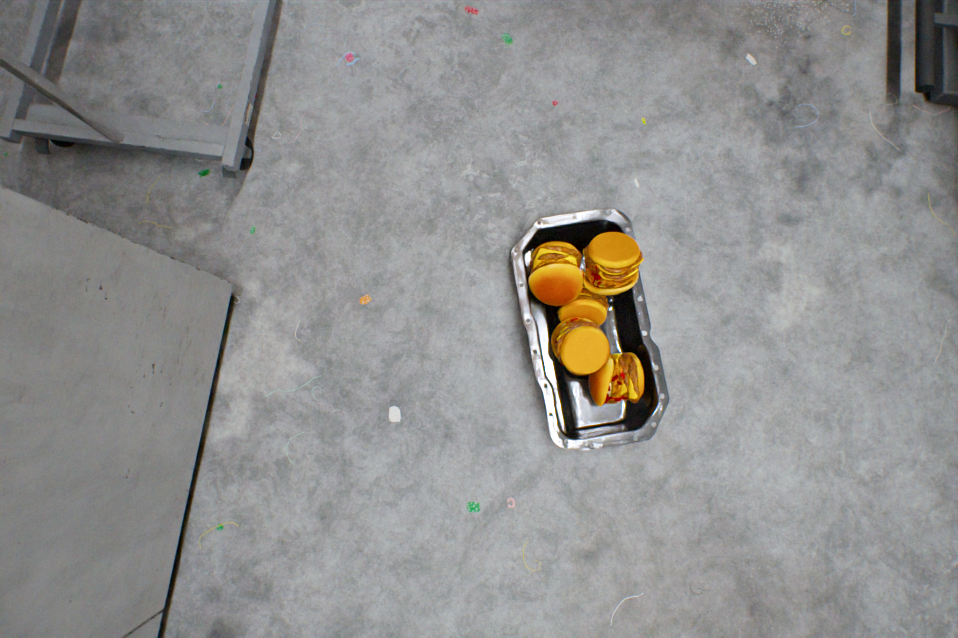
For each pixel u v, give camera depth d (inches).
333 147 46.54
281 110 47.09
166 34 48.26
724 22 48.42
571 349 38.21
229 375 43.46
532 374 43.45
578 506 41.85
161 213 45.62
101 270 27.36
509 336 43.94
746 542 41.42
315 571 41.11
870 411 42.98
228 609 40.69
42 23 42.72
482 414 42.96
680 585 40.94
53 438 25.71
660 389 38.60
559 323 44.04
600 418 42.44
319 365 43.58
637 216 45.55
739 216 45.54
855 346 43.80
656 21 48.43
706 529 41.58
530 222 45.47
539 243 42.57
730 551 41.32
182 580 41.02
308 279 44.70
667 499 41.93
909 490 42.02
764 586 40.93
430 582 40.98
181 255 45.04
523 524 41.64
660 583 40.96
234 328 44.06
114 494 30.71
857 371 43.48
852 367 43.53
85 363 27.12
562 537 41.49
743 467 42.30
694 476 42.20
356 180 46.07
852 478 42.17
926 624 40.50
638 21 48.44
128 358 30.34
